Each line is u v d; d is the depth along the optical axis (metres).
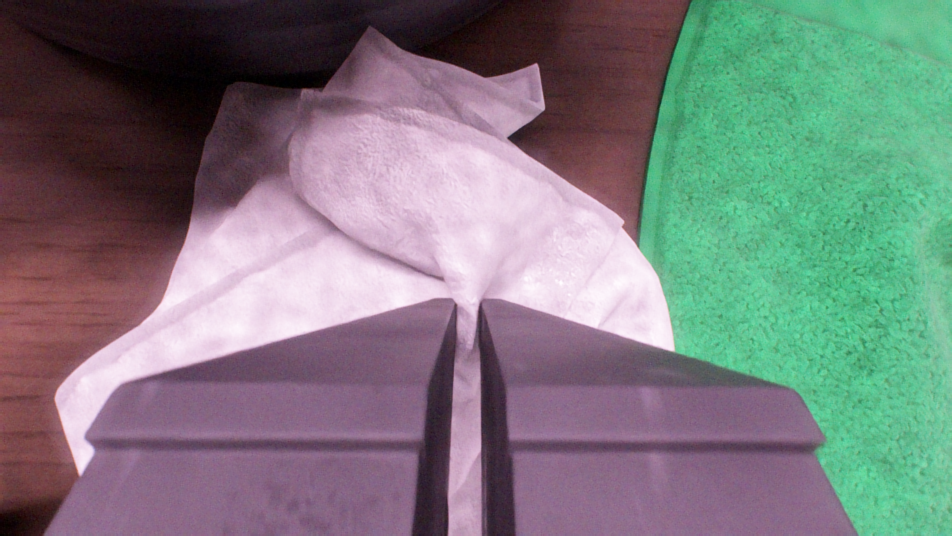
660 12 0.190
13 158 0.163
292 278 0.136
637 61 0.185
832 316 0.160
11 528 0.141
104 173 0.163
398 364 0.050
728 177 0.174
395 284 0.136
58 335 0.152
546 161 0.175
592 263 0.139
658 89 0.184
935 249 0.162
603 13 0.189
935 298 0.165
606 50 0.185
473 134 0.114
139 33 0.134
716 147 0.176
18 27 0.172
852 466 0.156
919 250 0.153
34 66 0.169
